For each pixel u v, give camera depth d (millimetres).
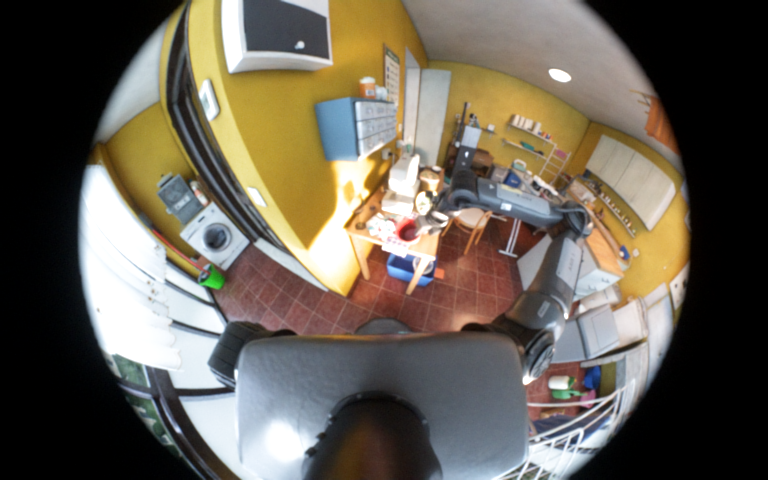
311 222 563
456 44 794
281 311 1084
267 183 322
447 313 1114
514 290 1178
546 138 1377
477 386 61
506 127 1802
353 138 419
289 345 85
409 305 1187
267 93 200
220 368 64
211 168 807
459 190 254
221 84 93
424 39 832
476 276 1344
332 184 625
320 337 98
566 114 896
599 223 691
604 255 371
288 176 386
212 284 995
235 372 70
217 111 139
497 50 609
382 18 298
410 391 66
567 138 1167
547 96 933
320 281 1134
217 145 247
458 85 1642
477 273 1369
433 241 737
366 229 797
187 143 464
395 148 1349
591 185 944
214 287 1038
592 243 467
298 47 137
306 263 804
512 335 113
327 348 87
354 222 837
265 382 58
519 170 1446
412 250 700
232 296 1088
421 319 1096
